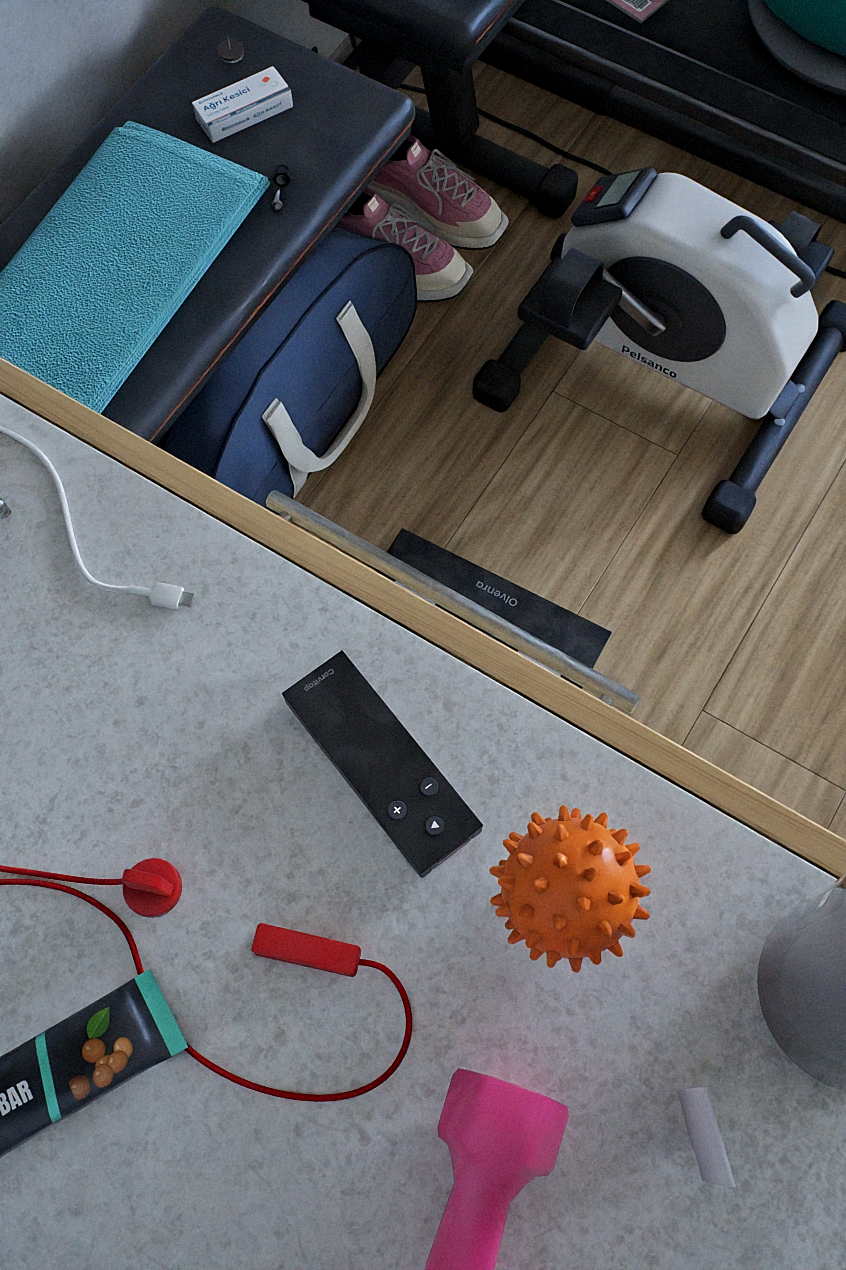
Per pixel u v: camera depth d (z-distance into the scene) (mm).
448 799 581
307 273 1454
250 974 567
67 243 1177
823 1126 538
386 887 581
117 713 616
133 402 1133
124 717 615
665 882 580
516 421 1631
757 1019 556
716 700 1478
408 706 616
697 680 1488
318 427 1539
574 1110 542
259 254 1196
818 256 1551
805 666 1493
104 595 641
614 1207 527
